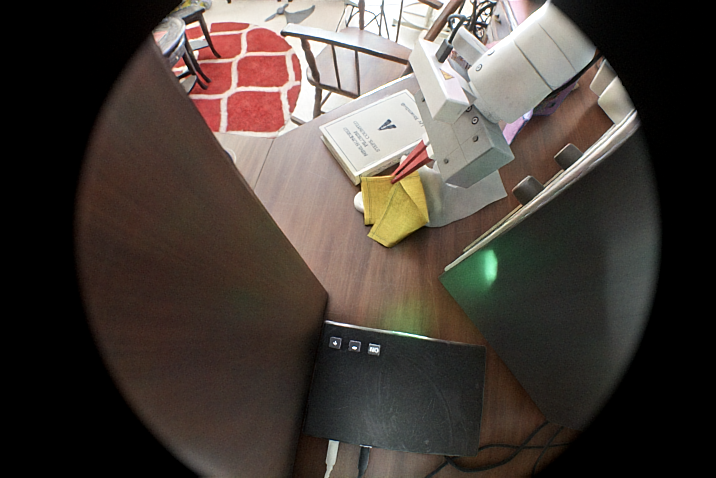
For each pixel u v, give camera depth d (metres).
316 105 1.309
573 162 0.222
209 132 0.072
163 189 0.057
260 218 0.116
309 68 1.159
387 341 0.326
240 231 0.100
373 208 0.422
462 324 0.379
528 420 0.330
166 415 0.064
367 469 0.305
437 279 0.403
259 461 0.158
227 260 0.093
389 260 0.411
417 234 0.429
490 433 0.324
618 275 0.130
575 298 0.169
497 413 0.334
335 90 1.144
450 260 0.415
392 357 0.319
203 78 1.644
